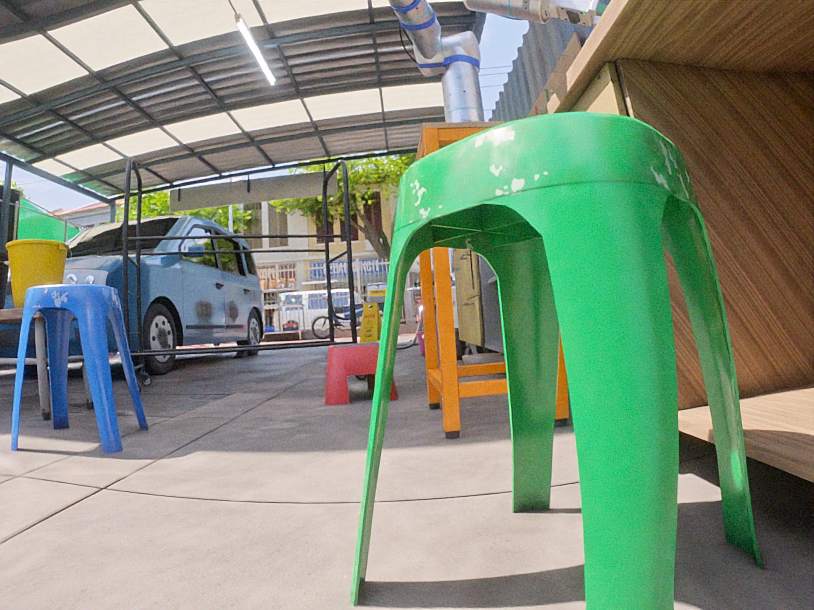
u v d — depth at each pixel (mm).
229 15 3563
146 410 1712
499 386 1150
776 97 697
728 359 400
